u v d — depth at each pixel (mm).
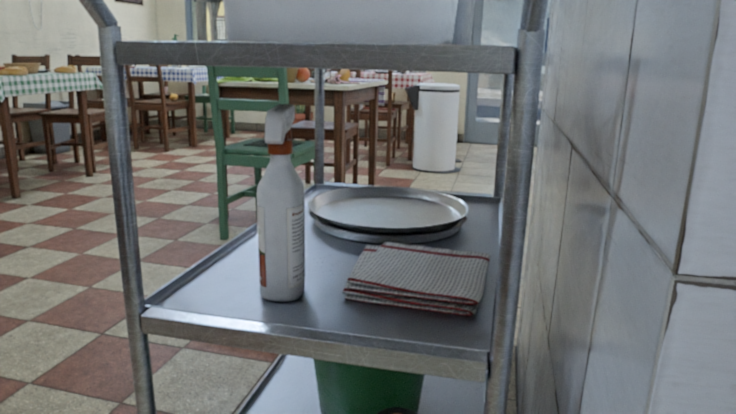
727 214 298
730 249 302
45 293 2031
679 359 324
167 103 4973
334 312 730
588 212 632
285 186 715
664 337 324
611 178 517
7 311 1877
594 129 633
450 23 650
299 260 751
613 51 553
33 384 1467
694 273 310
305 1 626
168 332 673
